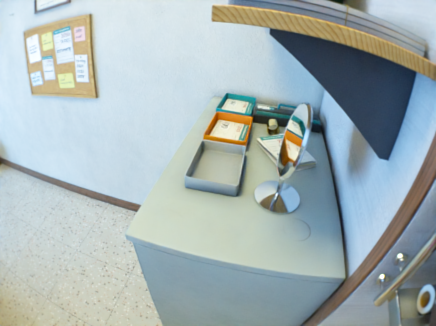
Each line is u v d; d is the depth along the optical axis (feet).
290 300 1.592
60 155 5.173
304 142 1.373
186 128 3.968
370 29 0.769
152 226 1.646
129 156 4.600
